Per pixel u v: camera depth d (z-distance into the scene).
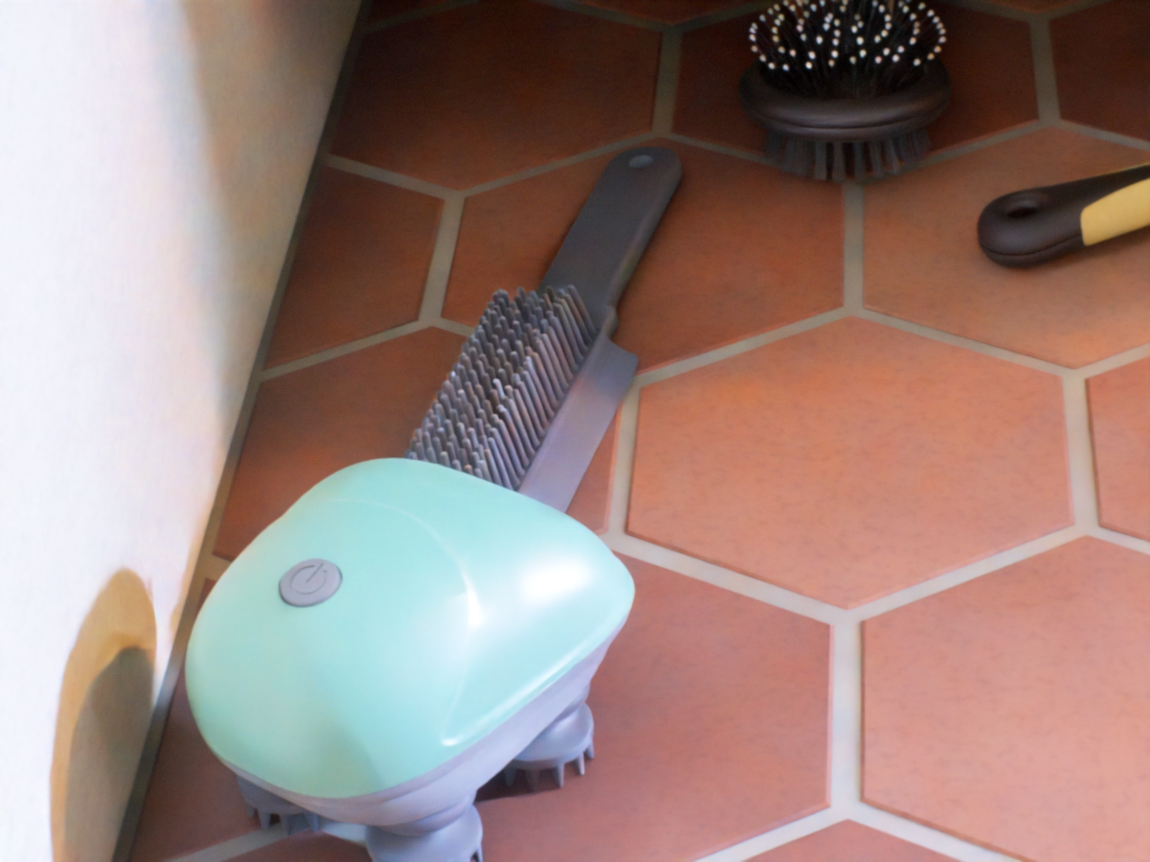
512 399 0.959
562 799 0.847
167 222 0.922
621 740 0.865
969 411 0.982
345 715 0.772
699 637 0.901
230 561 0.951
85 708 0.818
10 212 0.760
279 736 0.778
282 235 1.090
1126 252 1.052
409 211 1.113
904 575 0.916
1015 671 0.876
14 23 0.765
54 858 0.784
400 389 1.019
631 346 1.030
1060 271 1.046
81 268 0.825
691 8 1.227
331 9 1.190
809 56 1.106
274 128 1.080
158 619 0.900
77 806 0.808
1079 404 0.983
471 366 0.979
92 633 0.828
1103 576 0.908
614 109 1.164
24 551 0.766
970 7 1.211
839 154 1.085
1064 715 0.858
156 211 0.909
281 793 0.795
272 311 1.068
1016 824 0.823
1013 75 1.162
